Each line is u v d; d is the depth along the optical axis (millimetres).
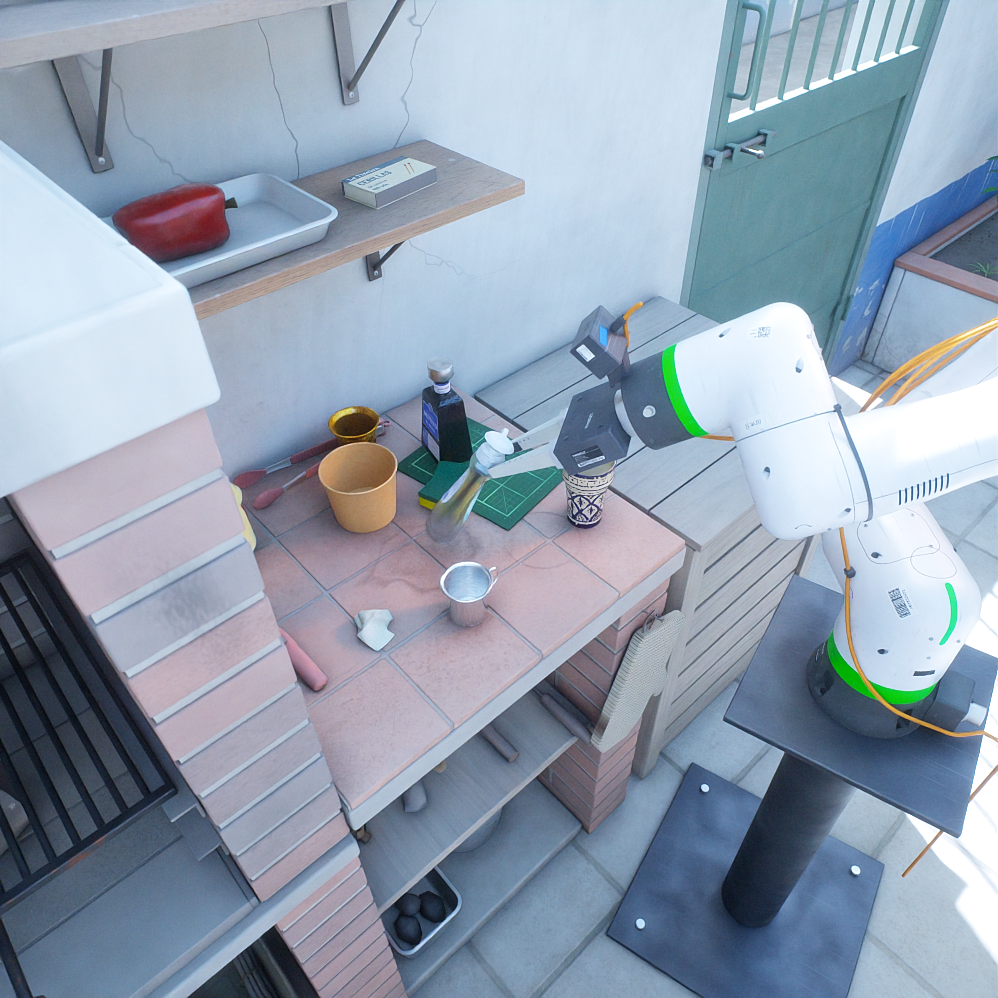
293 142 1034
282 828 819
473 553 1151
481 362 1519
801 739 1004
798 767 1172
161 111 907
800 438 739
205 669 619
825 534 1008
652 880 1622
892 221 2551
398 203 997
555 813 1699
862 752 990
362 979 1205
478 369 1523
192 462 510
